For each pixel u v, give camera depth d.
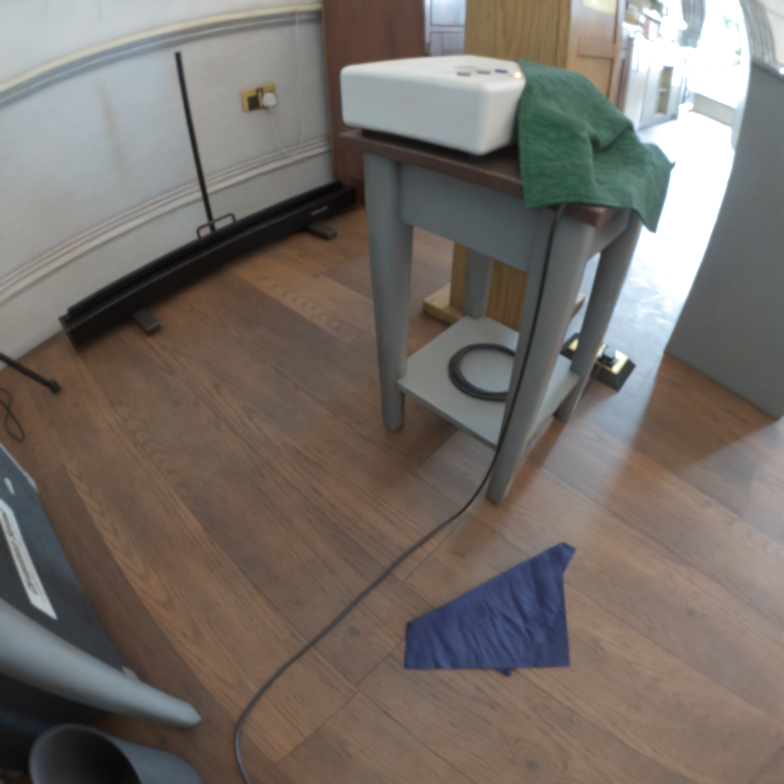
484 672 0.672
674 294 1.419
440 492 0.916
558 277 0.515
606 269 0.743
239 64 1.319
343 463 0.968
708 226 1.875
